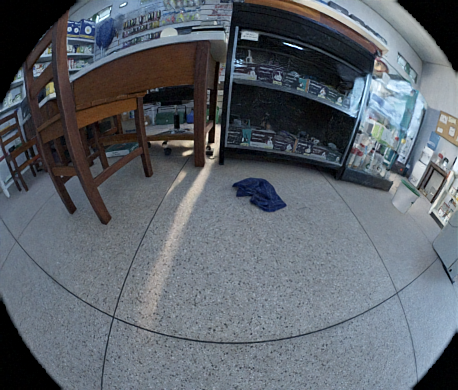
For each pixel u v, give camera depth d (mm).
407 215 734
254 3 287
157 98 751
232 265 410
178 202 598
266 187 679
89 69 352
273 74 591
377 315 247
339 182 943
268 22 367
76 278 249
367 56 369
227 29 1191
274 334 260
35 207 368
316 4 615
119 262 347
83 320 170
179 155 984
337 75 723
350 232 549
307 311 304
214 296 332
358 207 717
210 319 283
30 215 310
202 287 347
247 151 854
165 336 228
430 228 619
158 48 414
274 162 1034
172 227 492
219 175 803
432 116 921
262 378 171
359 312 274
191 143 1210
